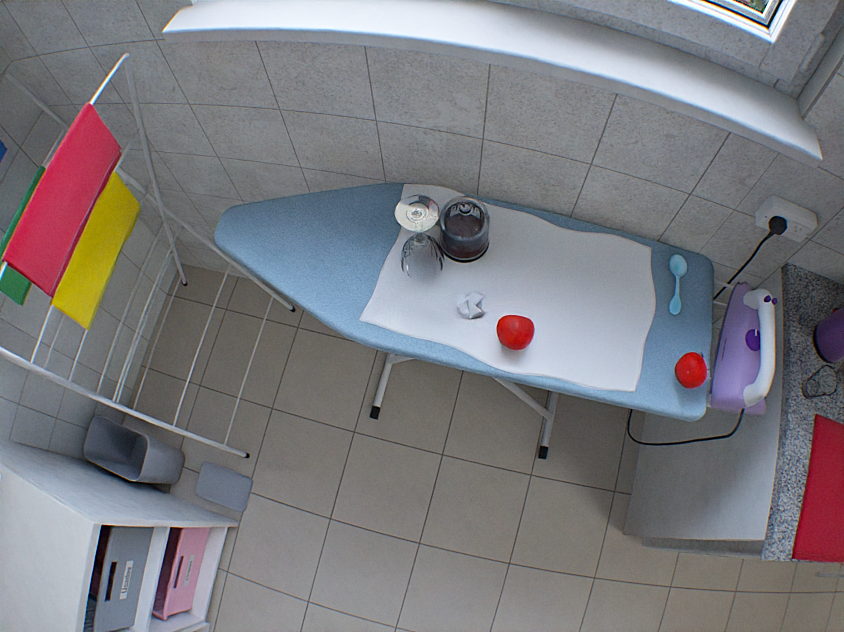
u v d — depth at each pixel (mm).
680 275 926
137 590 1119
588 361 894
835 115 540
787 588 1452
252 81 887
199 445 1752
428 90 824
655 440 1553
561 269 952
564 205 1030
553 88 742
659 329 908
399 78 812
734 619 1443
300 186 1228
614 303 927
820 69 515
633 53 621
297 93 901
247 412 1786
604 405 1742
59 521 807
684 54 624
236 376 1830
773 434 857
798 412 817
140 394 1821
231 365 1844
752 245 925
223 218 1021
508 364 898
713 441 1134
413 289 951
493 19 646
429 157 1005
